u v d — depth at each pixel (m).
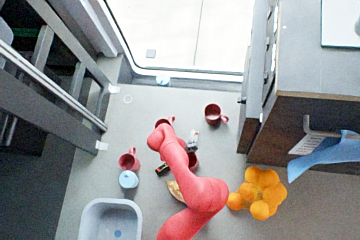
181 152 0.932
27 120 0.954
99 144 1.504
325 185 1.322
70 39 1.154
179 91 1.546
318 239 1.264
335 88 0.526
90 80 1.634
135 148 1.487
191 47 2.317
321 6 0.577
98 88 1.613
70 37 1.153
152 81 1.829
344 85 0.526
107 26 1.443
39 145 1.505
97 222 1.386
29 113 0.959
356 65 0.533
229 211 1.343
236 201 1.279
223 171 1.398
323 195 1.311
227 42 2.289
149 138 1.045
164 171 1.423
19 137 1.354
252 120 0.878
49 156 1.535
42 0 0.969
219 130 1.458
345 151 0.757
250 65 0.907
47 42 1.017
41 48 0.989
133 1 2.518
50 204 1.461
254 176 1.265
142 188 1.424
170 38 2.366
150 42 2.379
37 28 1.535
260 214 1.171
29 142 1.426
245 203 1.330
